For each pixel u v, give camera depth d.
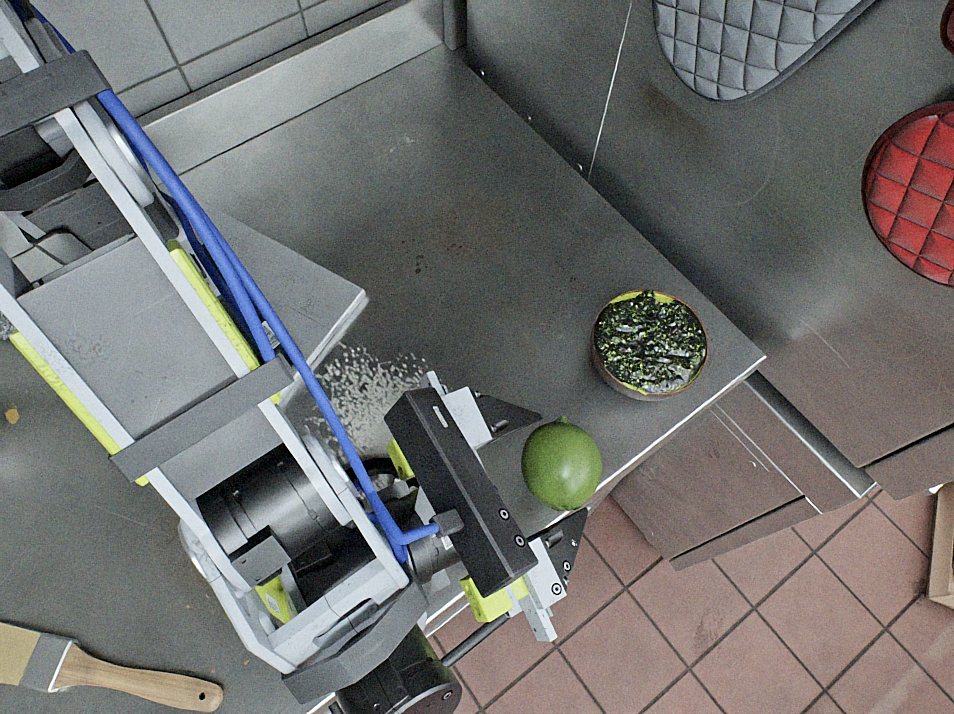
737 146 0.563
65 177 0.290
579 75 0.688
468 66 0.877
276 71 0.726
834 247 0.536
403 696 0.310
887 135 0.422
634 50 0.602
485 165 0.761
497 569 0.339
